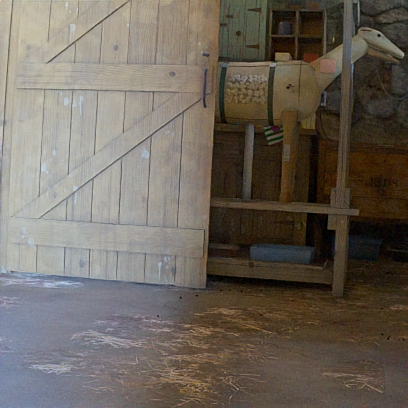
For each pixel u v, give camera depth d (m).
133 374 1.807
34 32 3.312
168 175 3.234
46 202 3.303
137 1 3.236
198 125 3.209
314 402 1.651
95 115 3.277
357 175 4.720
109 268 3.285
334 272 3.253
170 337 2.266
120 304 2.786
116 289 3.138
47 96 3.309
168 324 2.453
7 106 3.382
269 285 3.506
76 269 3.308
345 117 3.218
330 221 3.252
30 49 3.317
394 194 4.670
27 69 3.301
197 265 3.225
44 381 1.695
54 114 3.306
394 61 3.385
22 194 3.339
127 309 2.692
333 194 3.237
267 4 5.145
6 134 3.386
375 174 4.694
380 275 4.059
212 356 2.051
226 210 4.959
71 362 1.888
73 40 3.266
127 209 3.265
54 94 3.304
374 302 3.128
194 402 1.613
